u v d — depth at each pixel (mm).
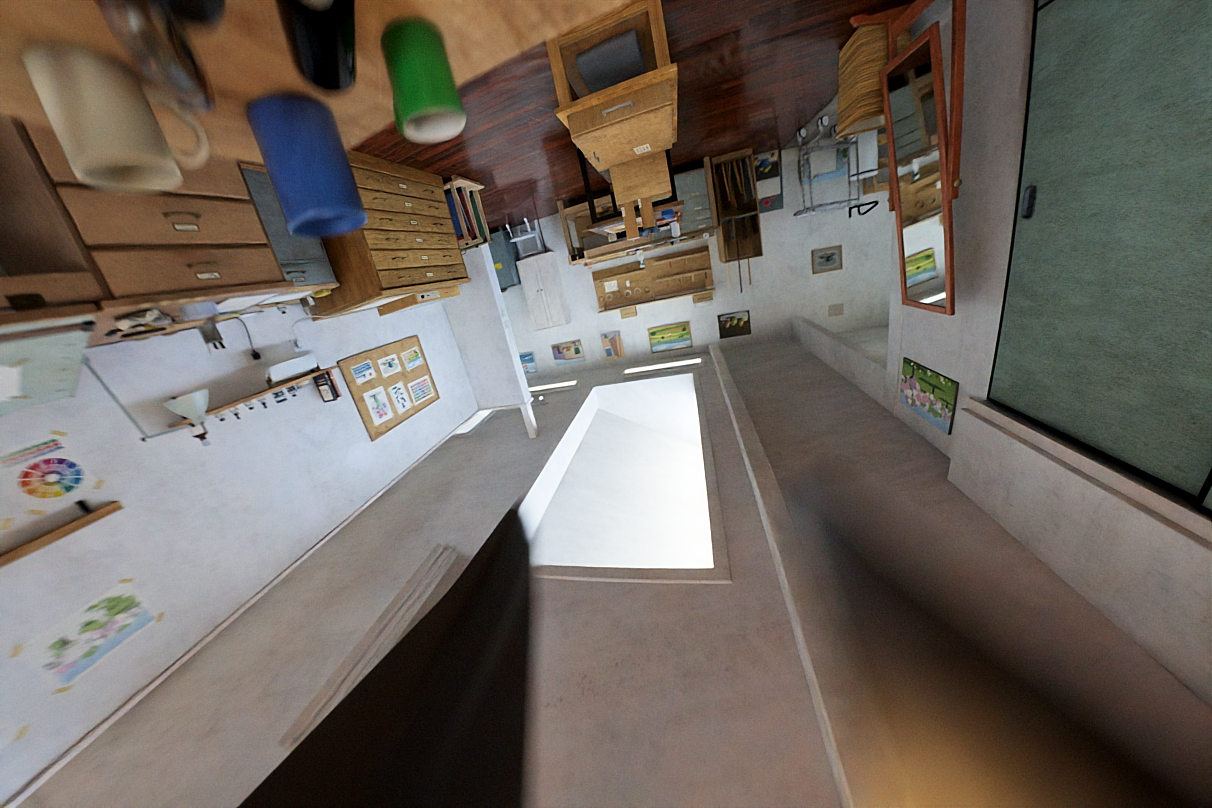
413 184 2282
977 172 1501
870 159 3583
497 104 1792
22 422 1031
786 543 1630
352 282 1979
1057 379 1249
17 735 910
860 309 4688
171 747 1361
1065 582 1171
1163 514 878
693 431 5013
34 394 961
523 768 64
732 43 1675
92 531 1163
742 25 1534
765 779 947
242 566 1641
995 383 1565
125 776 1261
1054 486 1200
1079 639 1002
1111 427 1066
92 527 1165
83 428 1176
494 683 60
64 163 783
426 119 405
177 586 1383
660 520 3464
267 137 371
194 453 1519
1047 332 1268
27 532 1011
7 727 896
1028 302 1335
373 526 2918
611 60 1278
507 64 1473
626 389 5023
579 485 3636
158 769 1275
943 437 2028
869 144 3533
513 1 336
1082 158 1037
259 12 263
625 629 1560
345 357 2414
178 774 1248
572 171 3357
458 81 449
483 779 52
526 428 4285
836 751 882
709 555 3187
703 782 979
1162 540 862
